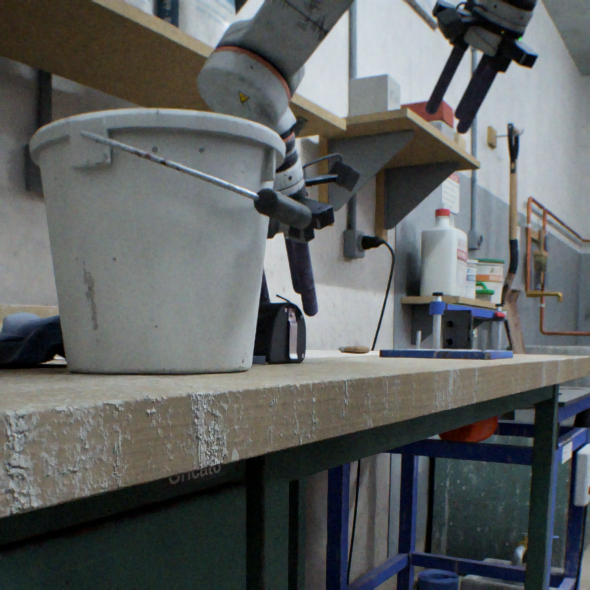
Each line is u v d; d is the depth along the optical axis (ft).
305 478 6.129
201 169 1.721
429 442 5.900
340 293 6.924
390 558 7.738
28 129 3.757
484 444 5.668
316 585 6.974
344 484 6.366
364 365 2.539
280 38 2.042
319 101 6.322
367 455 2.356
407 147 6.511
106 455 1.056
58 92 3.899
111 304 1.786
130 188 1.706
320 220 2.351
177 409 1.185
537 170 13.549
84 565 1.312
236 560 1.730
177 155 1.694
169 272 1.758
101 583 1.353
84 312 1.829
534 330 13.972
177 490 1.533
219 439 1.289
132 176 1.698
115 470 1.074
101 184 1.718
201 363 1.842
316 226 2.366
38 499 0.955
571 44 15.408
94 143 1.669
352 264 7.095
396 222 7.409
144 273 1.754
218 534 1.659
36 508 0.955
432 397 2.198
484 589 7.960
